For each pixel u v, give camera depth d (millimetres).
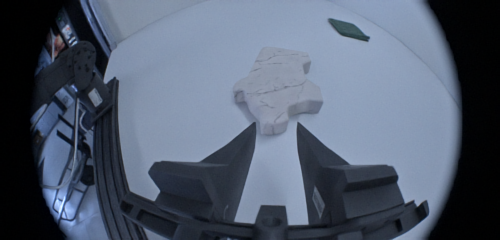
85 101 168
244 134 106
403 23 288
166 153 182
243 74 247
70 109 1688
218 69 260
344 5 489
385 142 161
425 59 271
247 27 347
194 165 56
